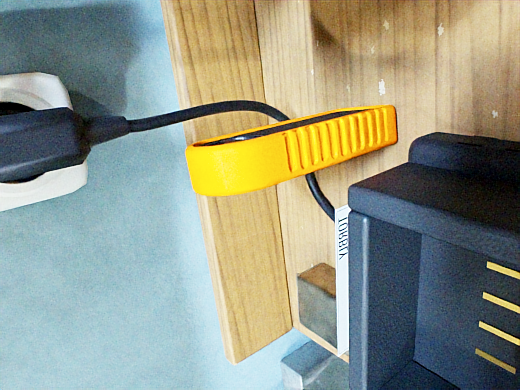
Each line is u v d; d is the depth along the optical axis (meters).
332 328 0.284
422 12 0.200
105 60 0.258
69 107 0.210
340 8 0.238
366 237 0.171
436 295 0.204
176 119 0.229
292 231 0.341
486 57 0.182
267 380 0.401
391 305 0.197
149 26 0.272
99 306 0.283
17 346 0.254
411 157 0.194
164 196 0.299
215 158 0.167
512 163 0.159
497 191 0.151
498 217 0.130
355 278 0.182
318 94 0.272
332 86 0.260
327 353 0.405
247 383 0.385
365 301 0.183
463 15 0.185
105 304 0.285
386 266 0.185
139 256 0.295
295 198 0.325
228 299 0.328
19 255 0.246
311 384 0.391
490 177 0.166
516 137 0.182
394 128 0.223
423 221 0.145
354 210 0.172
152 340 0.313
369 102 0.240
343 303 0.217
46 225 0.253
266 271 0.349
